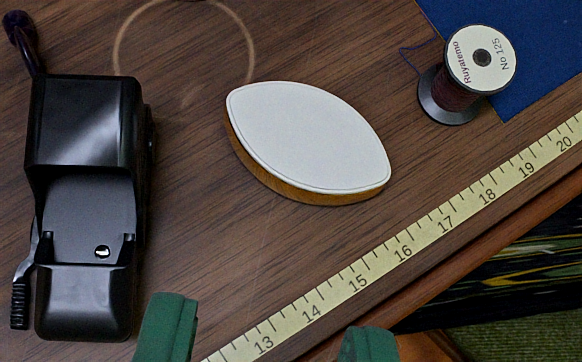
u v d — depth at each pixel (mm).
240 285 327
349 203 332
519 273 601
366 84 354
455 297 618
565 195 351
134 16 352
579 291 597
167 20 353
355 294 330
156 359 146
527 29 368
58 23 347
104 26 349
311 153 313
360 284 331
